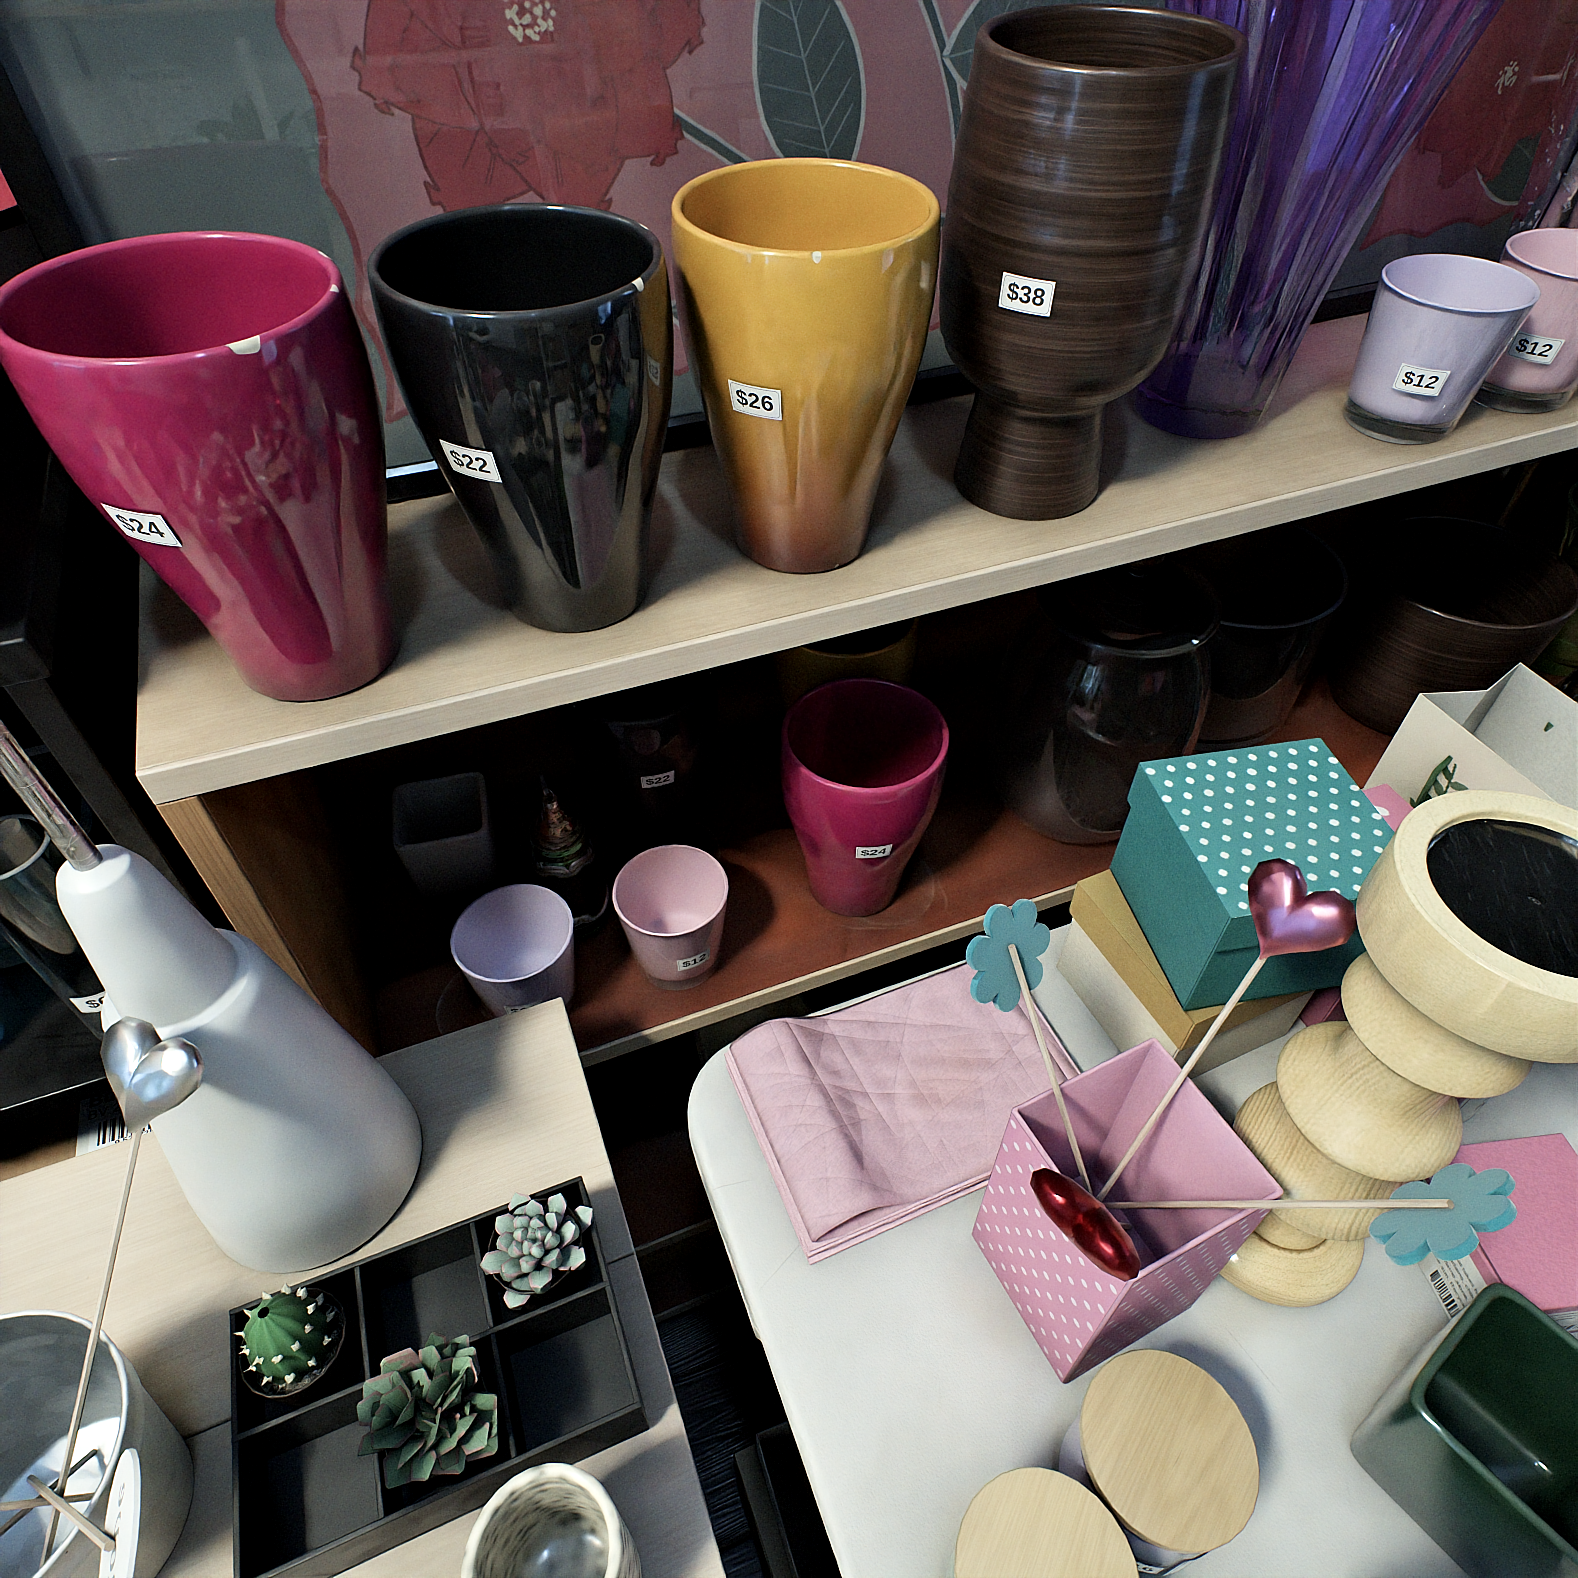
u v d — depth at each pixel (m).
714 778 0.974
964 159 0.512
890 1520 0.511
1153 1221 0.579
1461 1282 0.562
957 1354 0.560
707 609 0.565
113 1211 0.600
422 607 0.563
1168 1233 0.569
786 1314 0.572
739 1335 1.251
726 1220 0.607
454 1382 0.461
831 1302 0.577
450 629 0.551
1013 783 0.972
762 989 0.819
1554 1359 0.497
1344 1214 0.517
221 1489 0.511
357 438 0.434
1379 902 0.406
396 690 0.518
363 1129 0.554
